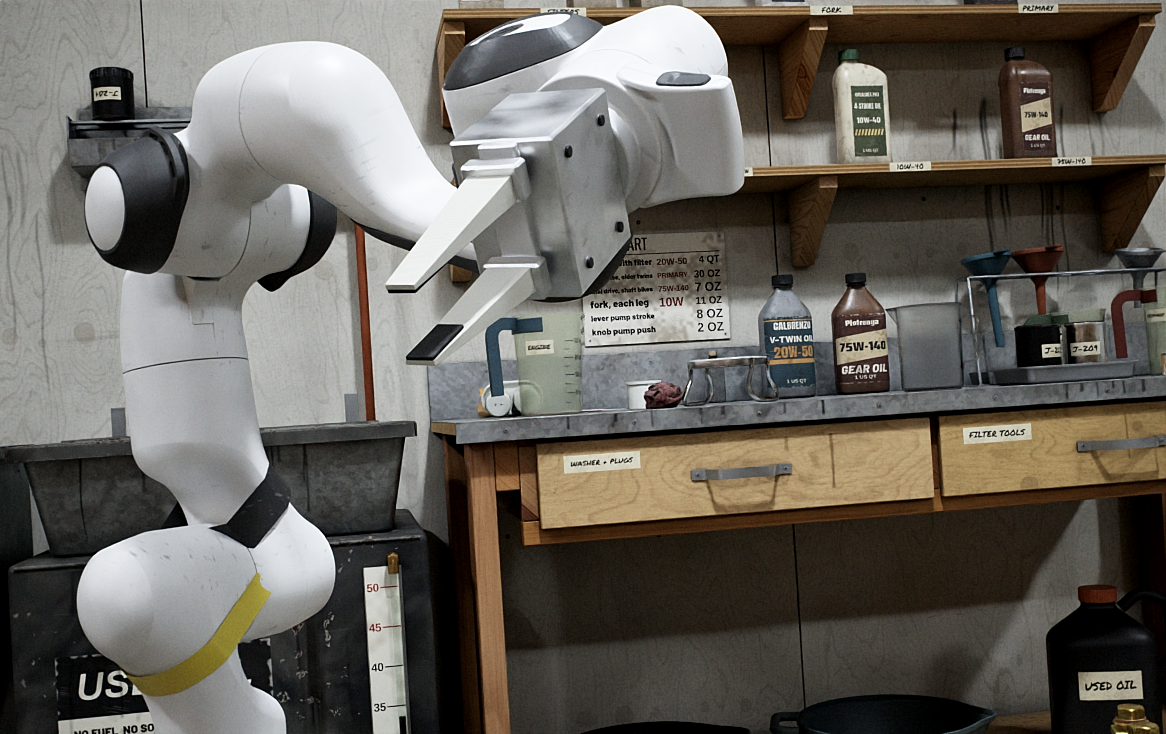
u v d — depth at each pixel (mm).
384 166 997
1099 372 2272
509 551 2612
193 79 2522
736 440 2092
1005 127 2682
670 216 2687
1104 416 2210
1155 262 2742
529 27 843
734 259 2710
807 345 2531
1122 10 2653
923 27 2672
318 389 2552
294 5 2559
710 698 2681
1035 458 2185
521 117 693
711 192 752
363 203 994
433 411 2585
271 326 2538
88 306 2478
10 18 2464
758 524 2113
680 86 731
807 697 2719
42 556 2005
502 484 2039
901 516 2765
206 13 2529
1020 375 2269
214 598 1120
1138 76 2887
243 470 1175
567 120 674
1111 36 2778
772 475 2065
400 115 1021
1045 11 2621
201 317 1161
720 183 747
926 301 2786
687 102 731
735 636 2693
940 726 2510
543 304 2636
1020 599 2810
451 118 865
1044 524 2824
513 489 2042
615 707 2644
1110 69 2789
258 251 1138
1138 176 2714
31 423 2455
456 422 2000
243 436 1176
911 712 2553
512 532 2614
